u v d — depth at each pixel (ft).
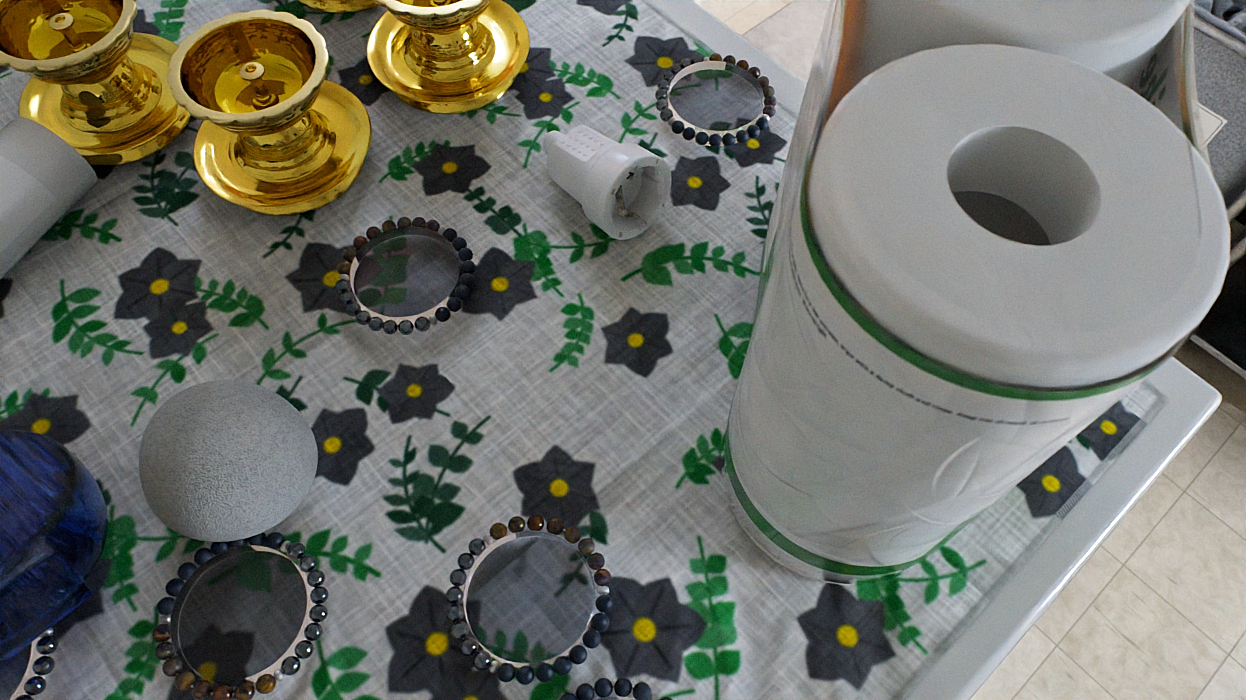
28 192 1.518
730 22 7.983
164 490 1.199
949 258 0.743
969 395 0.757
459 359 1.521
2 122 1.755
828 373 0.869
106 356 1.509
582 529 1.381
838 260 0.769
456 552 1.359
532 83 1.837
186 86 1.506
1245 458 6.030
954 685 1.286
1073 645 5.406
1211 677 5.333
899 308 0.729
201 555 1.302
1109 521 1.413
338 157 1.673
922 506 0.992
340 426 1.456
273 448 1.235
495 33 1.842
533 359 1.524
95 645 1.282
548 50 1.884
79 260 1.602
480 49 1.783
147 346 1.520
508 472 1.424
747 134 1.725
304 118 1.620
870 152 0.797
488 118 1.788
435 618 1.311
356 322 1.552
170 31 1.887
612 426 1.467
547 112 1.799
